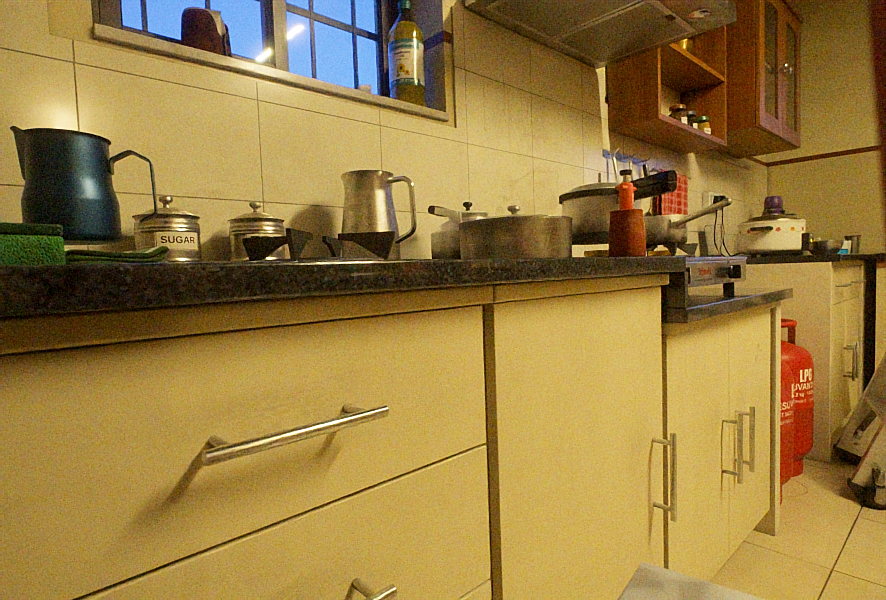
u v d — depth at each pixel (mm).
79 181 504
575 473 786
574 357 777
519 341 684
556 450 749
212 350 411
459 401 608
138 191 856
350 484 505
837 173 3055
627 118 1853
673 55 1913
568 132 1732
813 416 1964
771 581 1324
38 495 336
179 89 896
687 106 2330
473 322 622
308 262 422
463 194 1390
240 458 429
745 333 1338
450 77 1359
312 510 482
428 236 1306
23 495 331
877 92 70
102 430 360
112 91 827
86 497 355
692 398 1100
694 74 2114
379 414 473
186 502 400
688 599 239
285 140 1034
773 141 2521
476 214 1128
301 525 469
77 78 794
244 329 438
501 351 659
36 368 334
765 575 1350
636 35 1567
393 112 1231
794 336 2008
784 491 1835
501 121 1492
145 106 860
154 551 385
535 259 634
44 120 767
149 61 863
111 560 366
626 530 905
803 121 3160
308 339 470
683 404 1067
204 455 371
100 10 935
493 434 663
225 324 406
